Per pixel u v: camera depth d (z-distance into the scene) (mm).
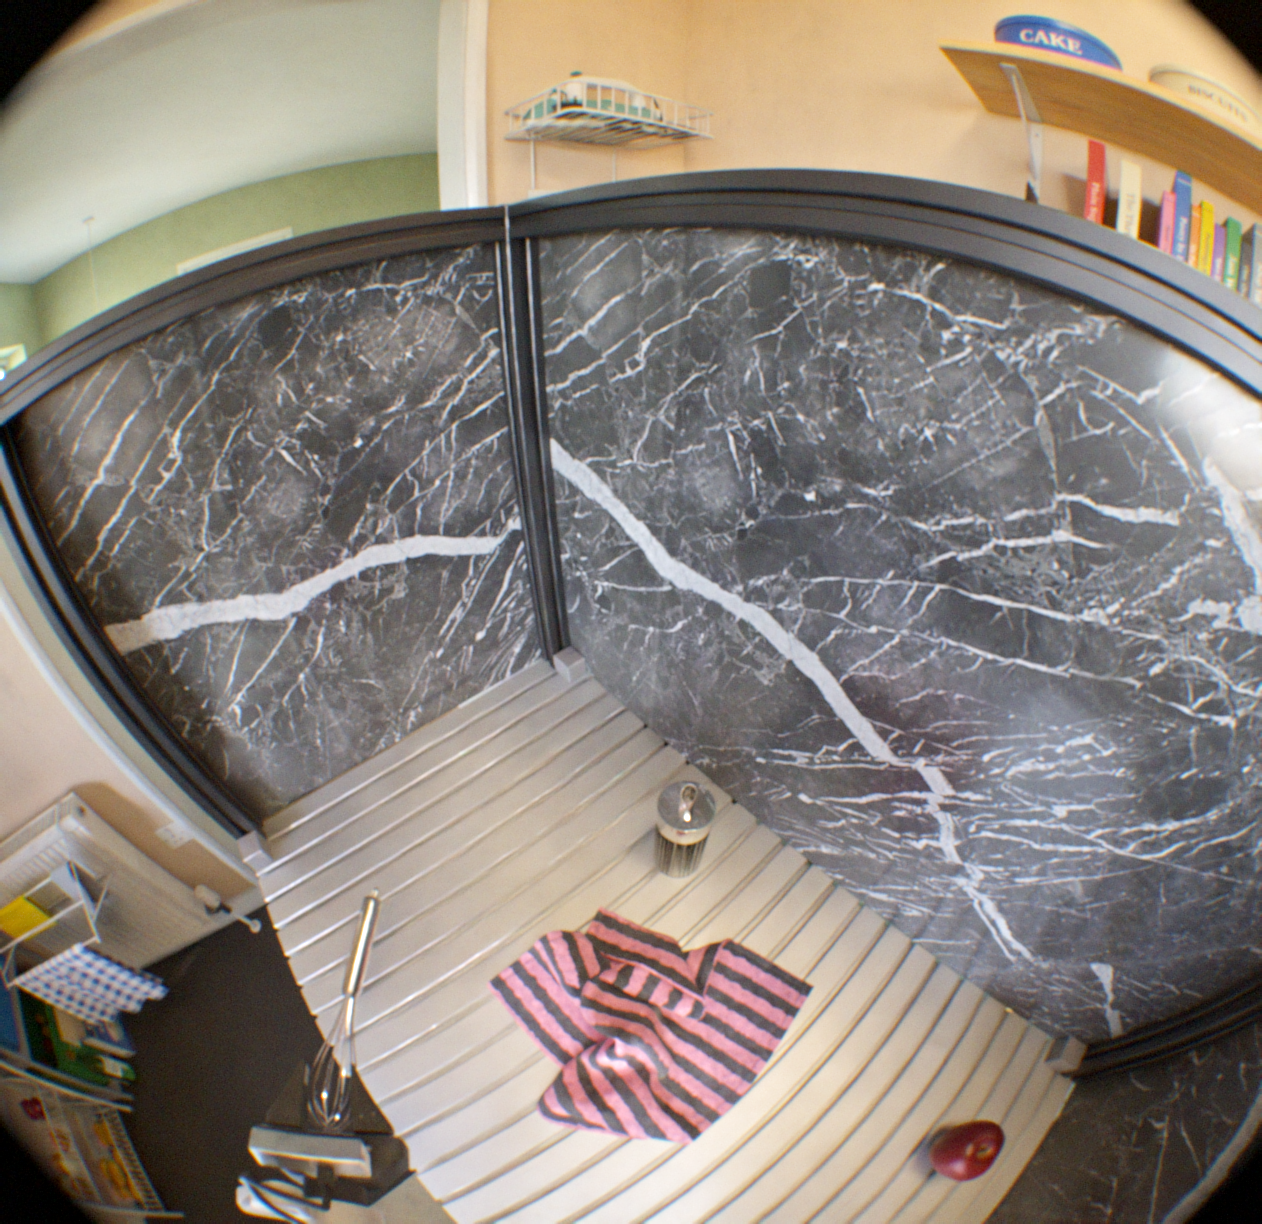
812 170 198
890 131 534
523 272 461
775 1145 307
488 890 546
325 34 685
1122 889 241
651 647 641
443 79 522
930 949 461
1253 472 111
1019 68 217
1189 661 176
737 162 786
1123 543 196
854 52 456
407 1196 512
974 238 161
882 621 361
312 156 2135
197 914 815
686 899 547
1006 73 242
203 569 396
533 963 476
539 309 493
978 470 255
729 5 508
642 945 485
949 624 316
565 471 610
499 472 619
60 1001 297
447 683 733
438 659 698
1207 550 150
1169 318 106
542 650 837
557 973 451
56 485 229
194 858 867
